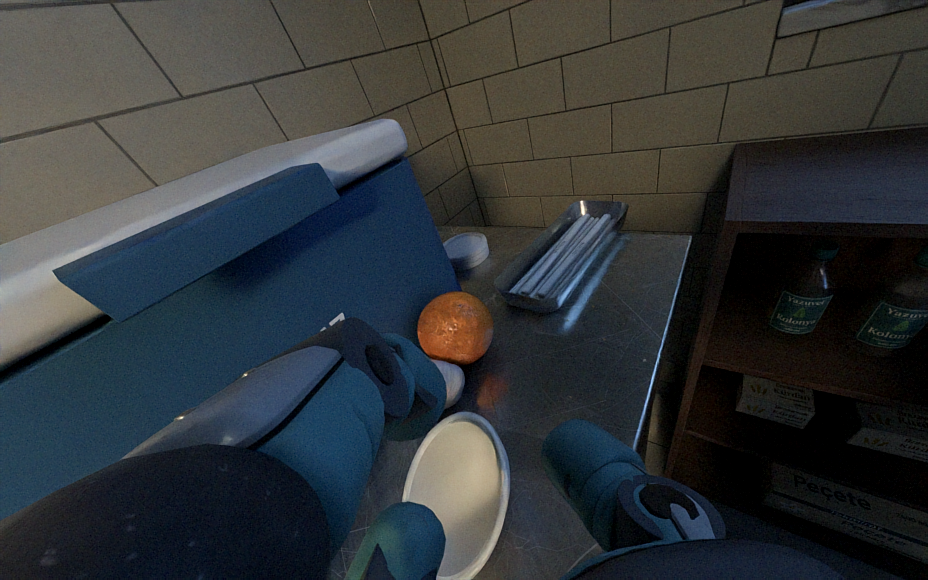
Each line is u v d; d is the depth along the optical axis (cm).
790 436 70.2
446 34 72.0
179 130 43.1
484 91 76.2
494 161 87.6
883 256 57.0
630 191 74.5
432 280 32.9
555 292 36.5
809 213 37.8
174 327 17.0
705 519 7.0
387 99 68.0
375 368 5.8
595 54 60.7
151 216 16.3
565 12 58.8
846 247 58.8
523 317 36.4
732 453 96.3
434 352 29.0
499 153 85.2
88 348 14.7
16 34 32.3
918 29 41.9
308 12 53.2
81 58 35.7
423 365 8.6
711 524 7.0
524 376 29.9
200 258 14.9
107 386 15.4
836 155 46.3
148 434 16.9
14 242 24.0
